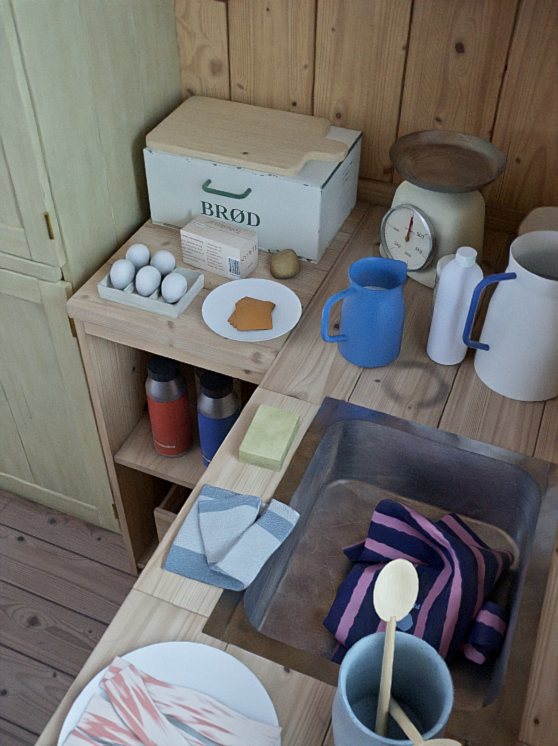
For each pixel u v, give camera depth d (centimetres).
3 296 151.5
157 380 149.3
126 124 144.8
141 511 186.7
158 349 134.8
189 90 160.5
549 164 140.9
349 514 120.3
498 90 136.5
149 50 145.2
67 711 83.5
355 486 124.3
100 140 138.5
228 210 143.4
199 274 136.7
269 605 108.8
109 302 134.9
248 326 128.3
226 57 152.9
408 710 82.8
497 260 145.1
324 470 120.4
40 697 172.9
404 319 120.8
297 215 138.1
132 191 153.5
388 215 136.9
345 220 154.4
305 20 141.6
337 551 115.5
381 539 111.0
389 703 77.9
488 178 128.9
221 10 146.9
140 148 151.8
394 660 78.4
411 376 121.9
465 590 100.1
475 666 102.6
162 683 83.6
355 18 137.6
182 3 148.6
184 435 160.6
